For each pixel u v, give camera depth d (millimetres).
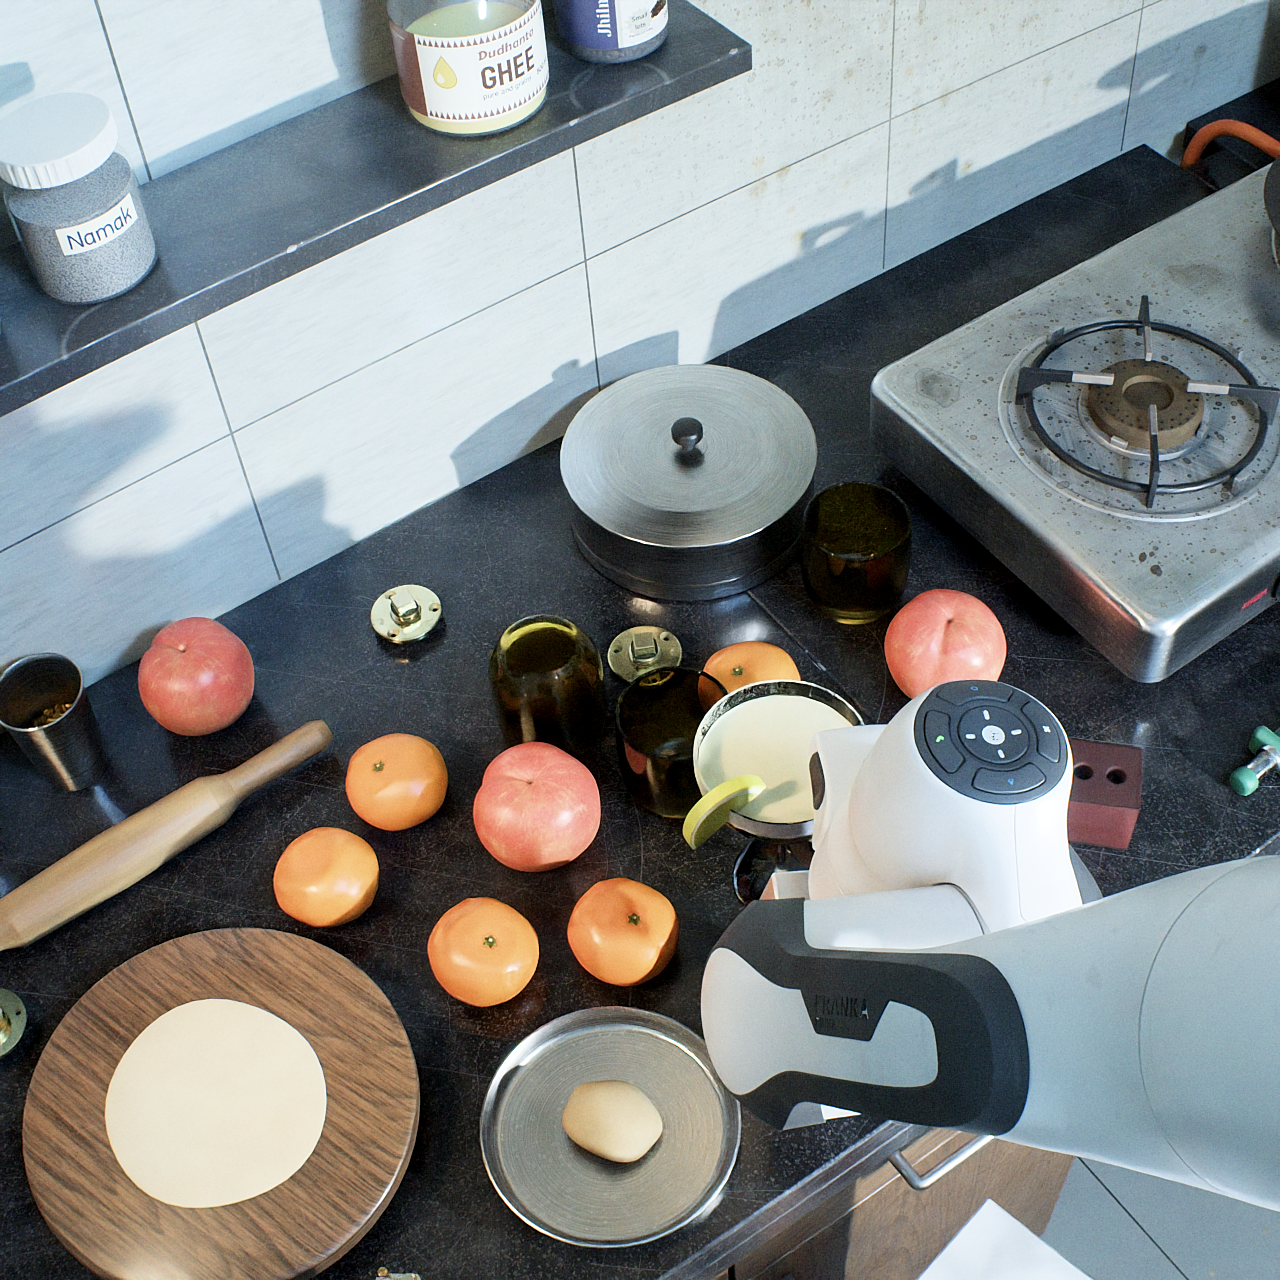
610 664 1254
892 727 772
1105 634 1194
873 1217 1262
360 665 1286
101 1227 985
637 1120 1023
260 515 1287
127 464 1181
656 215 1324
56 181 903
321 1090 1031
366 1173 1000
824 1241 1227
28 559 1182
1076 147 1578
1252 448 1224
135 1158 1008
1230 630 1211
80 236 929
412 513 1384
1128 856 1142
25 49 939
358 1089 1034
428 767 1170
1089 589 1184
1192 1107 479
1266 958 458
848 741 909
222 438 1217
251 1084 1035
